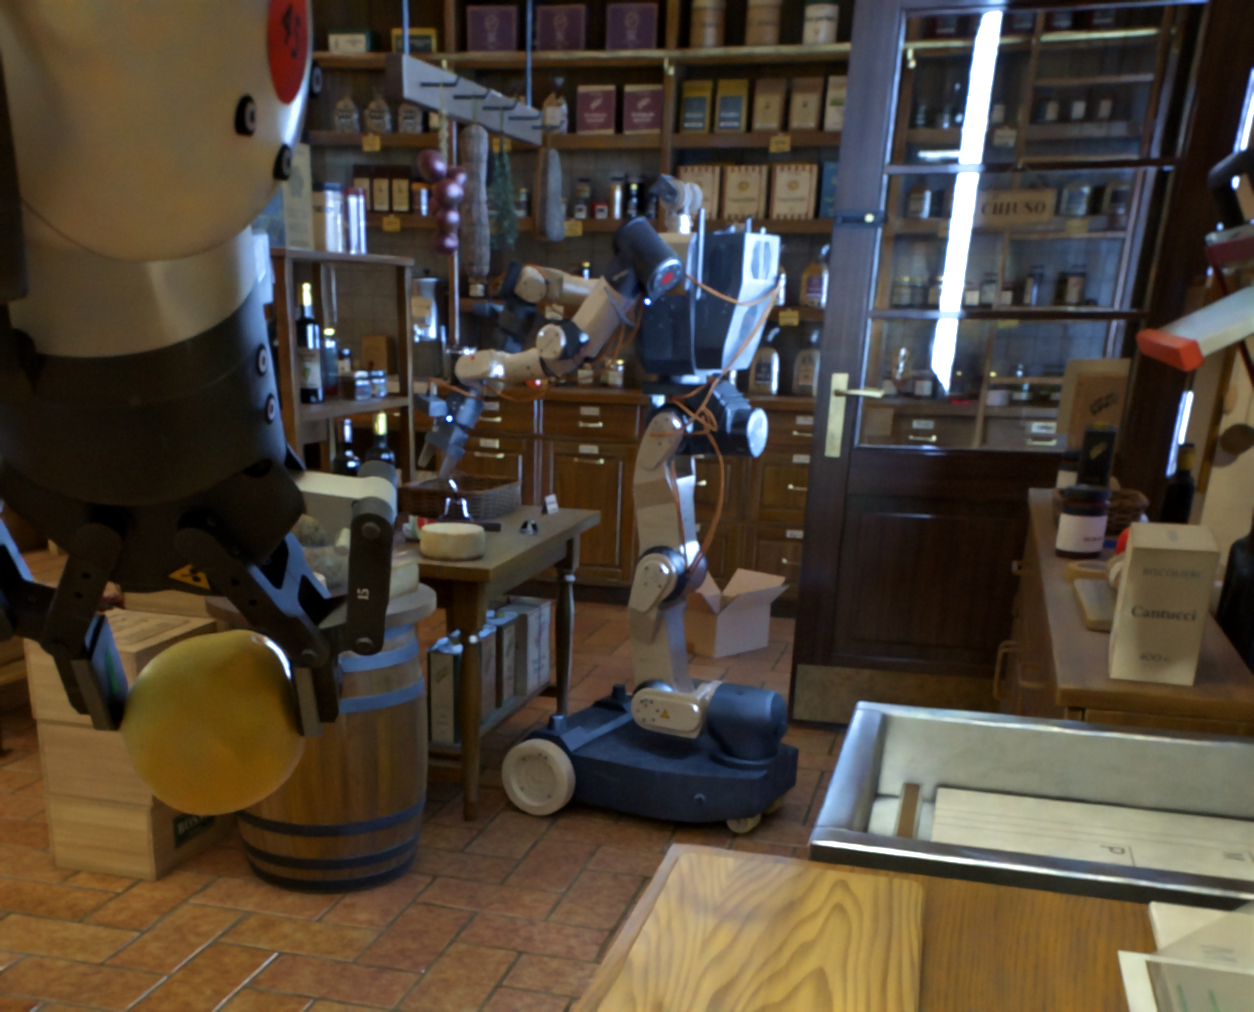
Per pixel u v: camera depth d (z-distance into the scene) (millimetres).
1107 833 1316
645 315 3209
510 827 3497
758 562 5795
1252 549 1985
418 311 6061
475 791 3503
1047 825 1332
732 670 5040
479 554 3323
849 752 1290
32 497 395
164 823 3130
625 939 880
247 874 3178
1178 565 1617
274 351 3515
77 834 3148
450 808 3615
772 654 5280
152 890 3084
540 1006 2621
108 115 194
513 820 3544
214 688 456
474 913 3010
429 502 3860
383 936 2889
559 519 3939
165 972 2721
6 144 190
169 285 325
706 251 3119
